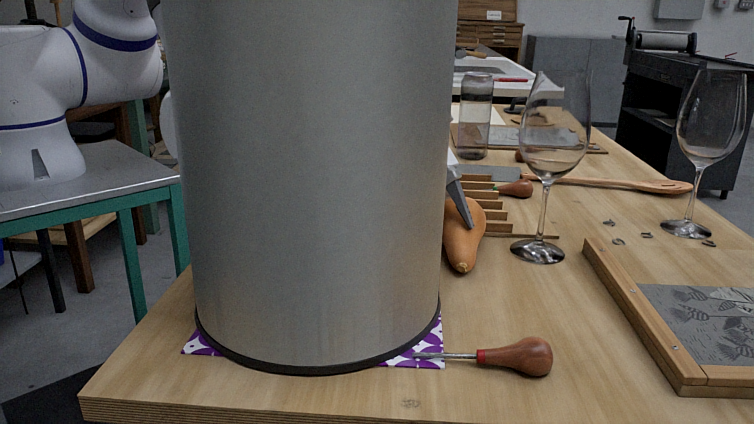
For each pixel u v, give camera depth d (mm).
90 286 2185
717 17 5412
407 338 477
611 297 577
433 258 483
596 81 5332
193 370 447
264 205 392
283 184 384
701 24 5449
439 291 582
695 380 419
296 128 368
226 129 379
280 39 346
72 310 2055
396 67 374
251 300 428
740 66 3285
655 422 400
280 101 361
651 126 4223
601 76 5311
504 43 5147
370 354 455
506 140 1213
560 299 571
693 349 463
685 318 511
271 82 357
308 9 340
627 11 5453
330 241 403
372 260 421
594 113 5452
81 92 1004
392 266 434
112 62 1011
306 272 410
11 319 1981
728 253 660
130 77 1060
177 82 401
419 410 409
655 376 451
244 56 354
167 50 408
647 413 409
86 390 419
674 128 3308
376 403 416
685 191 884
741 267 624
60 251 2537
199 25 361
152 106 4130
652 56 3660
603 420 401
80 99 1016
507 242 708
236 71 360
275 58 351
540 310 549
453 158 653
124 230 1361
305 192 386
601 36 5562
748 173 4067
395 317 456
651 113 3896
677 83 3285
